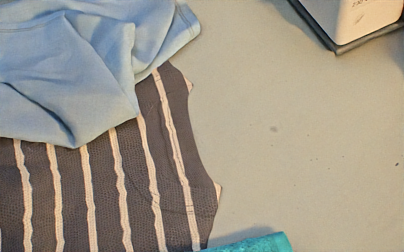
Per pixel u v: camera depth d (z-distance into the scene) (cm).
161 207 55.5
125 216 55.1
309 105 60.5
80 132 56.9
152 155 58.1
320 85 61.5
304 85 61.6
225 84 61.9
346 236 53.9
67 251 53.7
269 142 58.6
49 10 66.1
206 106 60.8
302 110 60.2
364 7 59.1
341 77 61.9
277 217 55.0
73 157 57.9
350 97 60.8
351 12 58.7
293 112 60.1
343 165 57.2
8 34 65.1
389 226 54.2
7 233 53.7
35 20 65.6
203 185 56.4
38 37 64.3
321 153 57.9
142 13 66.1
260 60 63.2
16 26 65.6
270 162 57.6
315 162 57.5
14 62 62.5
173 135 59.0
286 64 62.9
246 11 66.4
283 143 58.5
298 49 63.7
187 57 63.7
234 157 58.0
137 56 62.7
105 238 54.1
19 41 64.5
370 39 63.0
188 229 54.4
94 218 55.0
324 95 61.0
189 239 54.0
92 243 53.9
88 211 55.4
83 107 57.5
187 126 59.5
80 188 56.5
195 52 64.0
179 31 64.1
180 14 66.1
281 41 64.3
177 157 57.9
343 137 58.6
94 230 54.5
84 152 58.0
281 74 62.3
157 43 62.9
